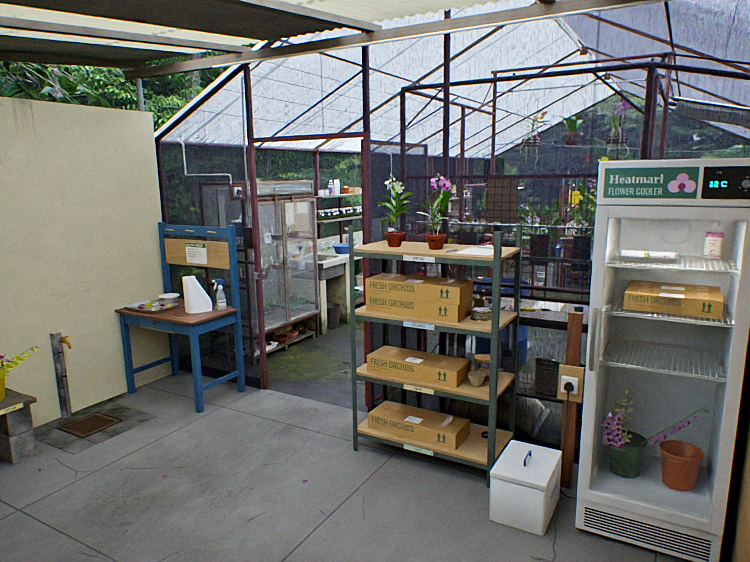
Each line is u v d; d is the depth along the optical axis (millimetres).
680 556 2543
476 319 3184
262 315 4564
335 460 3509
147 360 4845
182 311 4403
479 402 3115
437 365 3304
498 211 3573
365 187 3833
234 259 4414
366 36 3469
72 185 4118
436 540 2732
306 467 3430
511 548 2666
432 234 3329
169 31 3375
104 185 4344
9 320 3812
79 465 3493
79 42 3571
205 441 3785
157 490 3202
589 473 2680
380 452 3602
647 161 2310
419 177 3793
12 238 3783
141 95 4604
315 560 2602
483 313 3163
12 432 3491
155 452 3644
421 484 3225
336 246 6617
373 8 3115
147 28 3240
